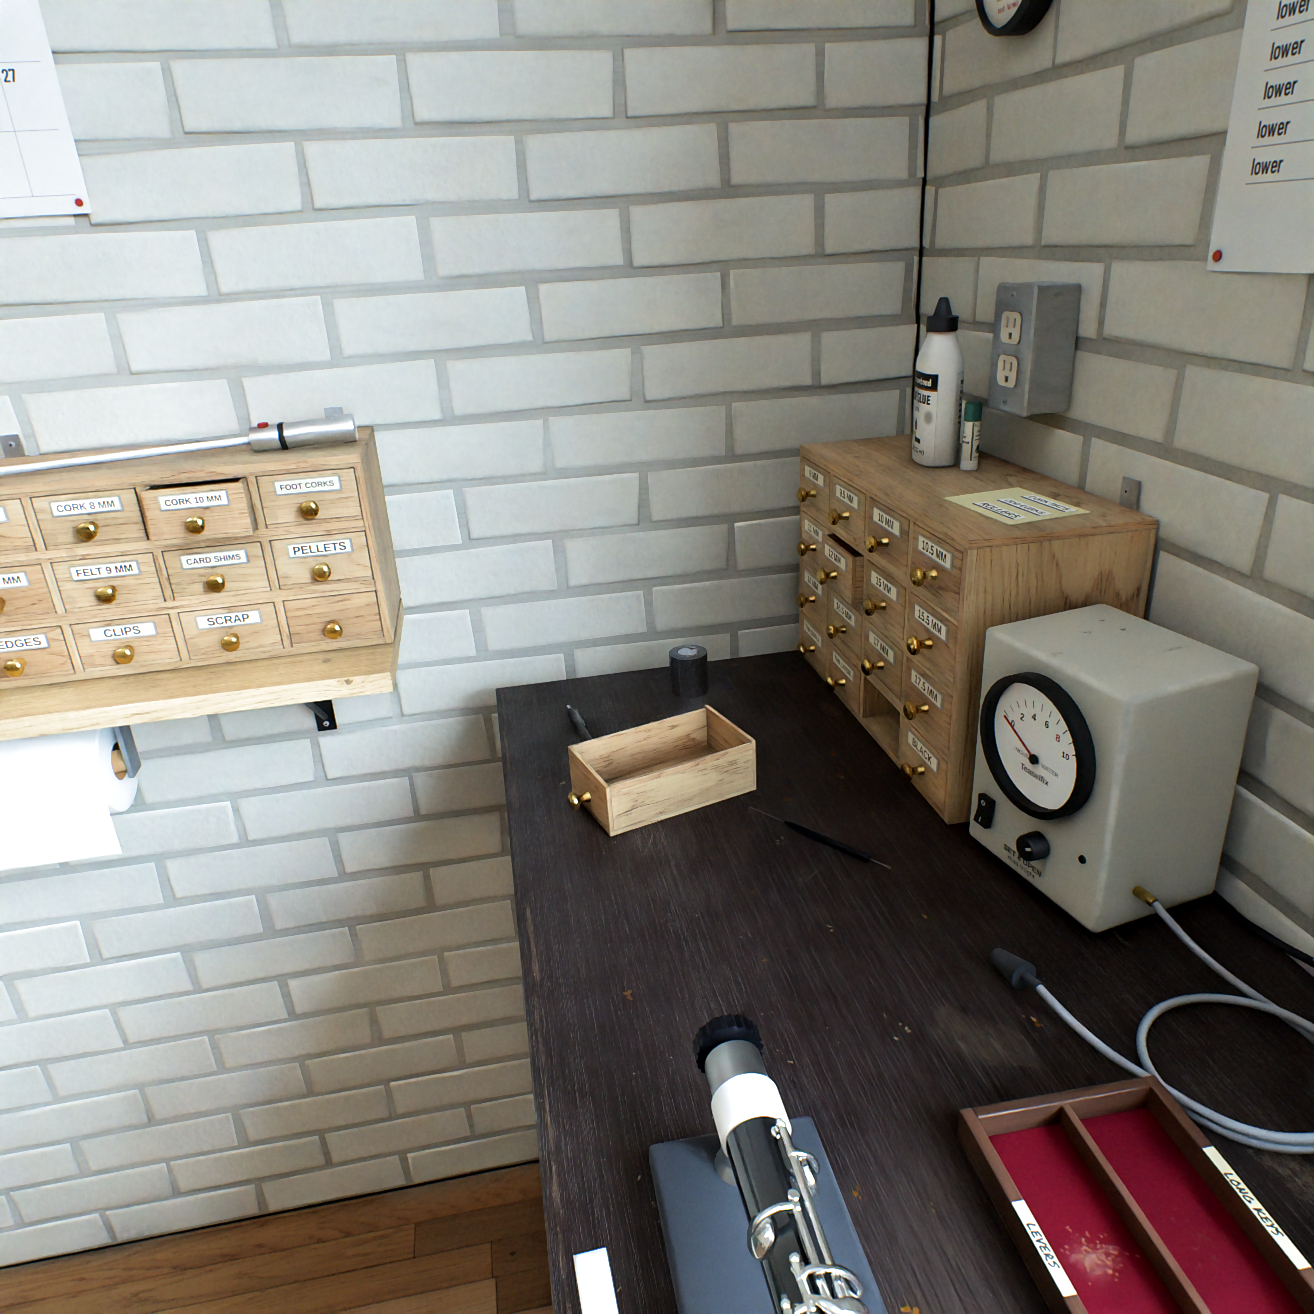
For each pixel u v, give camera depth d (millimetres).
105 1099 1404
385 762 1285
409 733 1276
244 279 1042
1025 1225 508
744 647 1320
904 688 944
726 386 1181
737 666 1236
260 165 1006
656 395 1169
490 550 1203
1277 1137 560
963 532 800
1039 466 973
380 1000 1430
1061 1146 570
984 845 836
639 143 1062
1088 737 689
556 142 1047
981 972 712
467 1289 1415
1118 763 672
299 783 1277
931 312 1155
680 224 1101
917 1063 638
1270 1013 652
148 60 957
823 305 1166
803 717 1097
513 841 902
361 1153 1531
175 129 983
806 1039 662
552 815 939
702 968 732
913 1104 609
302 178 1019
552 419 1158
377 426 1126
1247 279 686
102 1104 1406
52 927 1288
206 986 1364
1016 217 958
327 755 1266
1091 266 853
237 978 1369
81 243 1003
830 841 861
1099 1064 629
